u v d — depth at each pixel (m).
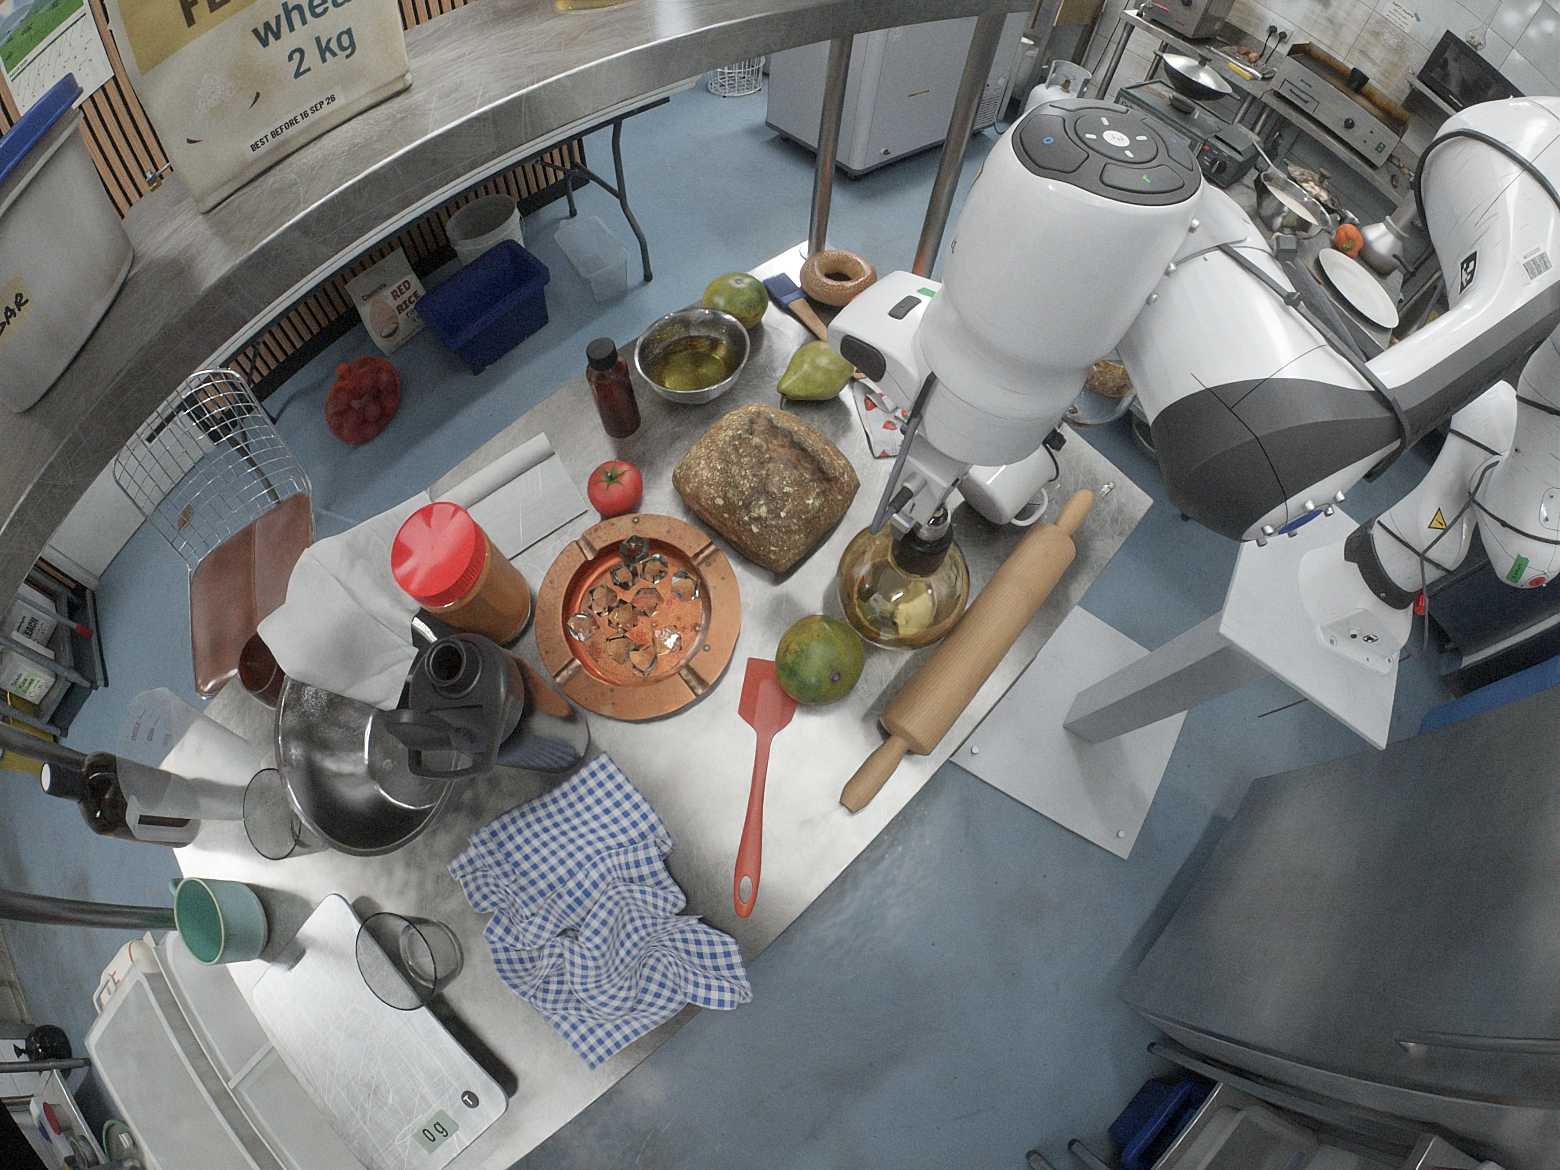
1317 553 0.760
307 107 0.165
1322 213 1.138
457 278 1.577
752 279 0.712
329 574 0.427
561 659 0.519
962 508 0.691
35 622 0.664
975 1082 1.097
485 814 0.464
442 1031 0.343
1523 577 0.425
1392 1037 0.481
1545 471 0.384
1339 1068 0.518
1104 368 0.512
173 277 0.136
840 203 2.291
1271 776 1.335
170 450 1.180
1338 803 1.013
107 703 0.884
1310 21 1.812
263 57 0.125
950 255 0.246
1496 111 0.179
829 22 0.310
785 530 0.578
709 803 0.514
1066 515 0.664
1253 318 0.222
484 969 0.399
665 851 0.481
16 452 0.080
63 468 0.098
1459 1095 0.330
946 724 0.539
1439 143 0.211
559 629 0.531
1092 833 1.403
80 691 0.840
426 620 0.527
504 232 1.688
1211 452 0.227
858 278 0.777
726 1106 0.989
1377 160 1.688
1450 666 1.805
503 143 0.223
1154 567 1.784
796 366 0.682
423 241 1.725
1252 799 1.335
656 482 0.642
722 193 2.222
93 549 0.961
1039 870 1.356
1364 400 0.206
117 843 0.721
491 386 1.670
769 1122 0.987
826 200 0.748
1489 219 0.189
